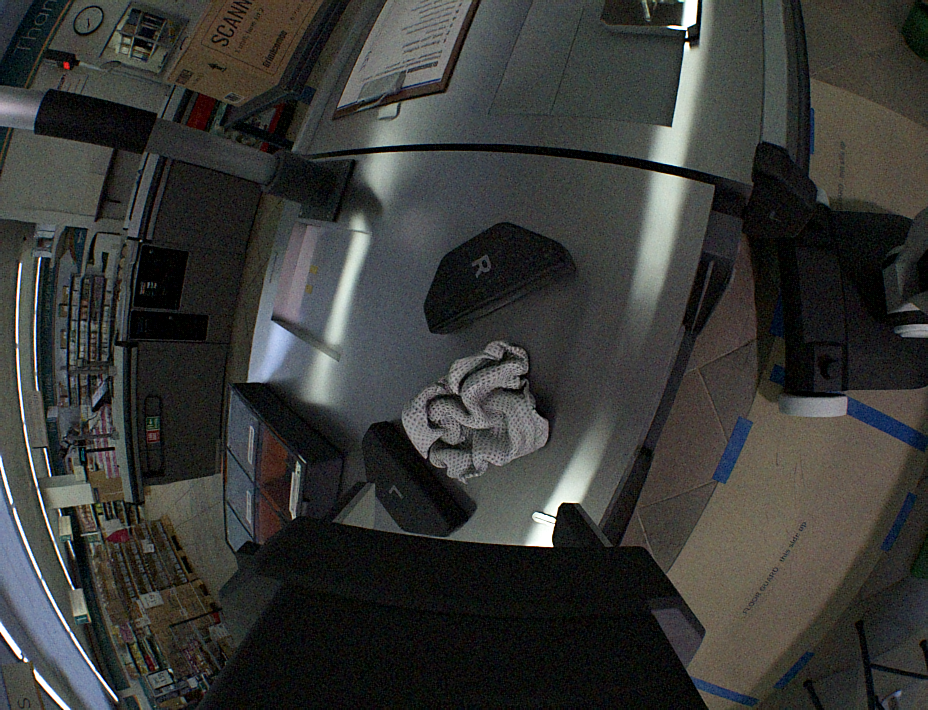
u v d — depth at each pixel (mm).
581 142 274
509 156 310
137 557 3502
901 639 438
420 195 364
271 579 59
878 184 588
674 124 232
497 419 302
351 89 435
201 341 2294
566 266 263
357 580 63
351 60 453
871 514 625
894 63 407
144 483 2077
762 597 794
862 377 575
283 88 485
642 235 254
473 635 55
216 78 487
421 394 311
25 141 962
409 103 378
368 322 401
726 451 902
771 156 180
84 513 4965
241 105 642
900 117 471
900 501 567
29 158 1075
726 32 193
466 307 302
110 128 182
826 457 733
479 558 77
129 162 1982
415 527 333
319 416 452
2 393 2570
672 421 993
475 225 329
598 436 274
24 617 1357
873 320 554
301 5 464
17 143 895
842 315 591
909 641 410
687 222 235
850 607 610
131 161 1995
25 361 4169
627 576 71
